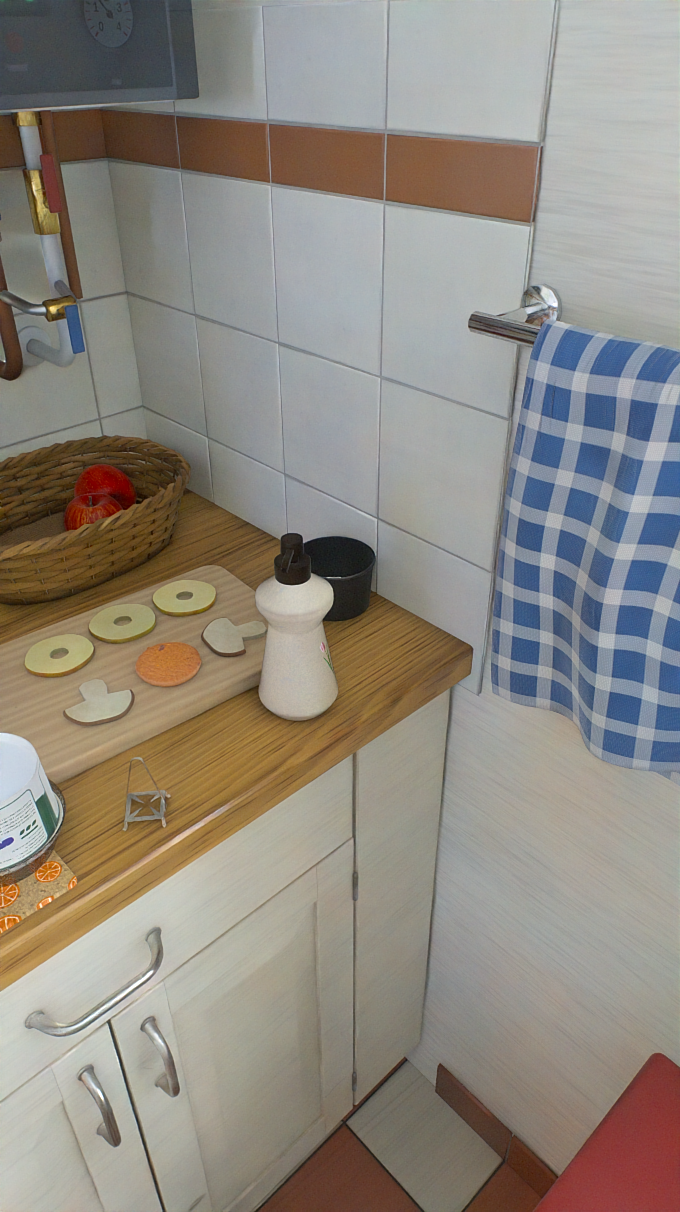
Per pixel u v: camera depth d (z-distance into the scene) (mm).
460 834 1028
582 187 599
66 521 990
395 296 754
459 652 853
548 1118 1138
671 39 521
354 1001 1087
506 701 871
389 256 741
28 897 610
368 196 733
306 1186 1238
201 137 862
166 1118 872
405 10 636
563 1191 689
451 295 708
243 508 1082
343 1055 1126
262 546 1035
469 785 975
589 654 629
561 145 598
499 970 1084
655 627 587
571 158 596
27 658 814
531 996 1053
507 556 672
